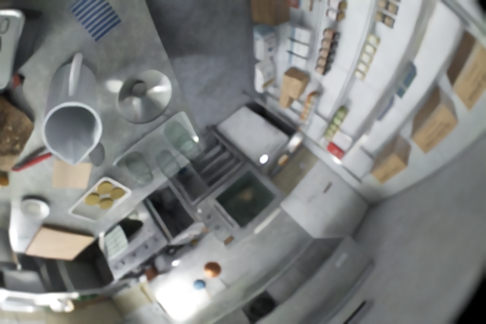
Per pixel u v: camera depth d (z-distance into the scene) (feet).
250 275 5.797
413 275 1.210
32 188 0.922
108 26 0.757
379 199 5.435
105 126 1.289
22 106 0.607
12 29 0.171
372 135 4.473
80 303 2.953
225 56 5.378
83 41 0.743
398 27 1.794
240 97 7.522
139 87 1.307
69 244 1.578
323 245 5.433
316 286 3.055
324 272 3.216
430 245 1.276
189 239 6.050
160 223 5.562
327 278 3.097
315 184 7.353
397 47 2.159
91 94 0.691
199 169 7.217
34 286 1.508
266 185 5.583
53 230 1.260
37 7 0.330
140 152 1.778
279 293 4.697
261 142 6.754
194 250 6.679
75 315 2.618
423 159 2.792
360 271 2.891
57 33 0.564
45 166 0.978
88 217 1.675
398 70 2.504
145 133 1.673
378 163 3.774
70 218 1.484
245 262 6.137
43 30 0.470
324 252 5.152
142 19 0.930
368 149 4.932
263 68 6.002
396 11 1.210
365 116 4.362
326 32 2.861
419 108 2.402
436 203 1.811
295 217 6.795
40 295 1.426
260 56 5.270
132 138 1.591
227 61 5.594
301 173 7.774
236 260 6.237
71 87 0.511
